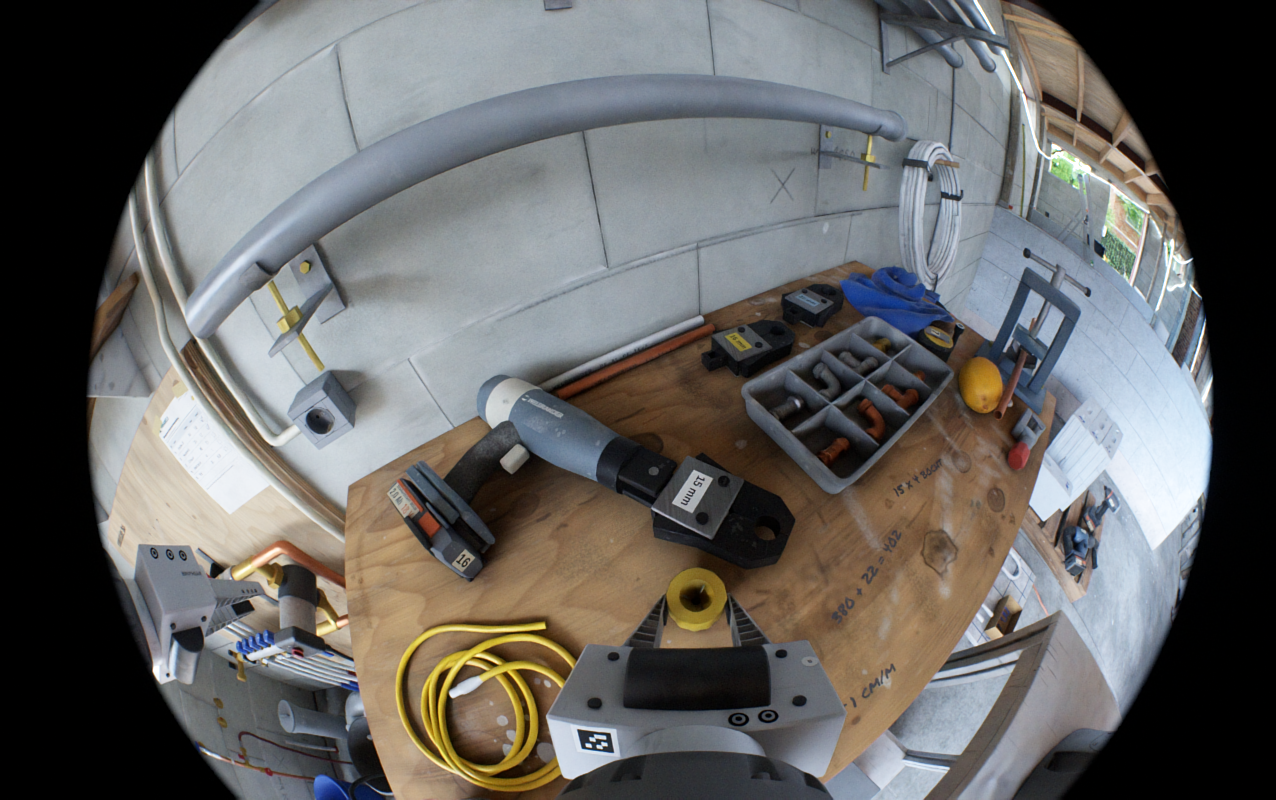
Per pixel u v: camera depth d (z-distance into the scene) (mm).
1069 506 755
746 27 266
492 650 253
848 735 168
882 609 238
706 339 527
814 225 575
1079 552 548
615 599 285
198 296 93
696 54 283
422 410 418
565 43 222
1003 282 1346
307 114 126
